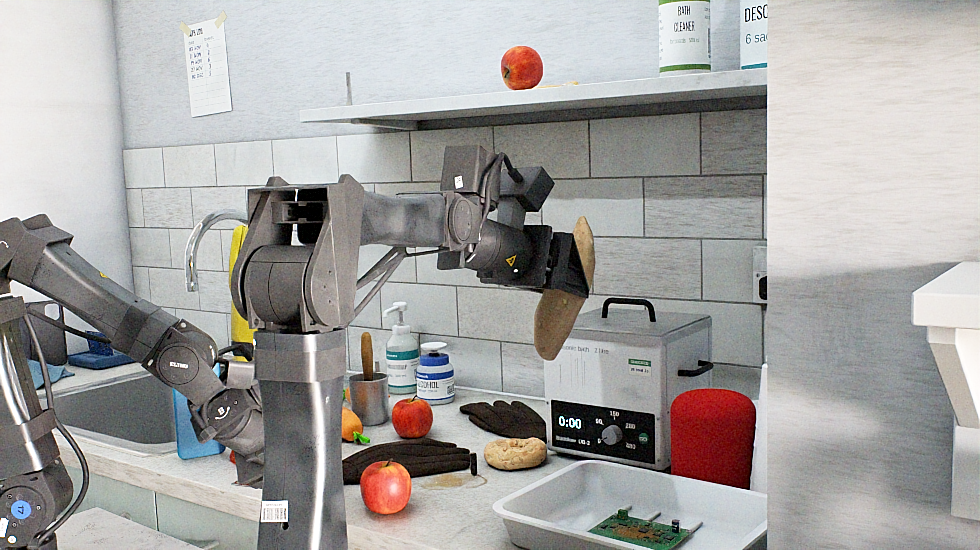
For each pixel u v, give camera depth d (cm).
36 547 100.8
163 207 228.1
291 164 199.4
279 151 201.1
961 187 66.9
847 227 72.0
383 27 180.5
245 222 189.4
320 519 73.2
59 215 222.9
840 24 70.4
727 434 110.4
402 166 181.0
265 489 75.0
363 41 184.0
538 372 168.1
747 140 140.1
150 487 137.4
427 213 89.4
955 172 67.1
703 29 129.7
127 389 196.9
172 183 224.8
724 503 107.7
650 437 125.5
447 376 167.4
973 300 52.0
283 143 200.0
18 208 214.8
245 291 72.9
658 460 125.2
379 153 184.1
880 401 72.1
